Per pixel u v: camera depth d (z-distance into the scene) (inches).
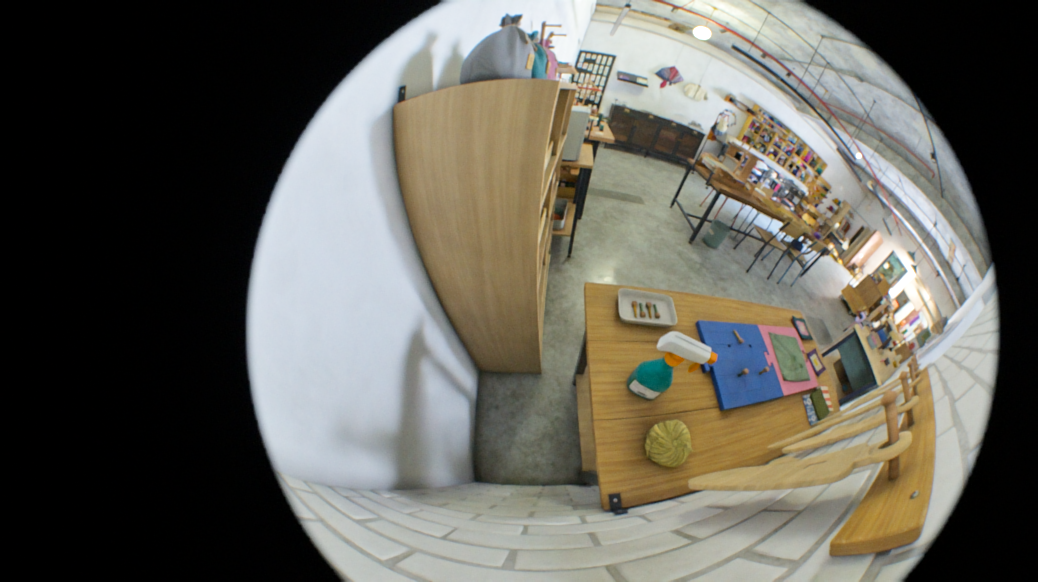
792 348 30.55
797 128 134.79
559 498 22.64
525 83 8.41
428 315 22.18
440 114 7.95
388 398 13.31
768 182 189.26
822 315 106.70
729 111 135.55
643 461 17.97
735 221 132.62
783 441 18.43
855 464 3.87
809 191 204.43
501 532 8.68
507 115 10.26
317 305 4.97
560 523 11.89
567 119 32.83
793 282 106.53
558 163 41.36
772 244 86.34
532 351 39.74
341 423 6.44
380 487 8.52
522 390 45.55
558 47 37.64
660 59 95.05
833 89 39.80
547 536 8.89
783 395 25.14
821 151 150.51
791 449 11.24
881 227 173.68
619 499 15.59
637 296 27.36
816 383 28.51
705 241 99.09
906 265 142.06
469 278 23.11
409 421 16.38
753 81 100.91
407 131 7.58
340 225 5.78
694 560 5.10
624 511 13.96
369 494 6.15
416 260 17.89
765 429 22.65
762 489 6.39
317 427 3.81
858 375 56.86
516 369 45.58
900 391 8.60
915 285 130.12
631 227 89.13
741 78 101.26
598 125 66.17
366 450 8.50
